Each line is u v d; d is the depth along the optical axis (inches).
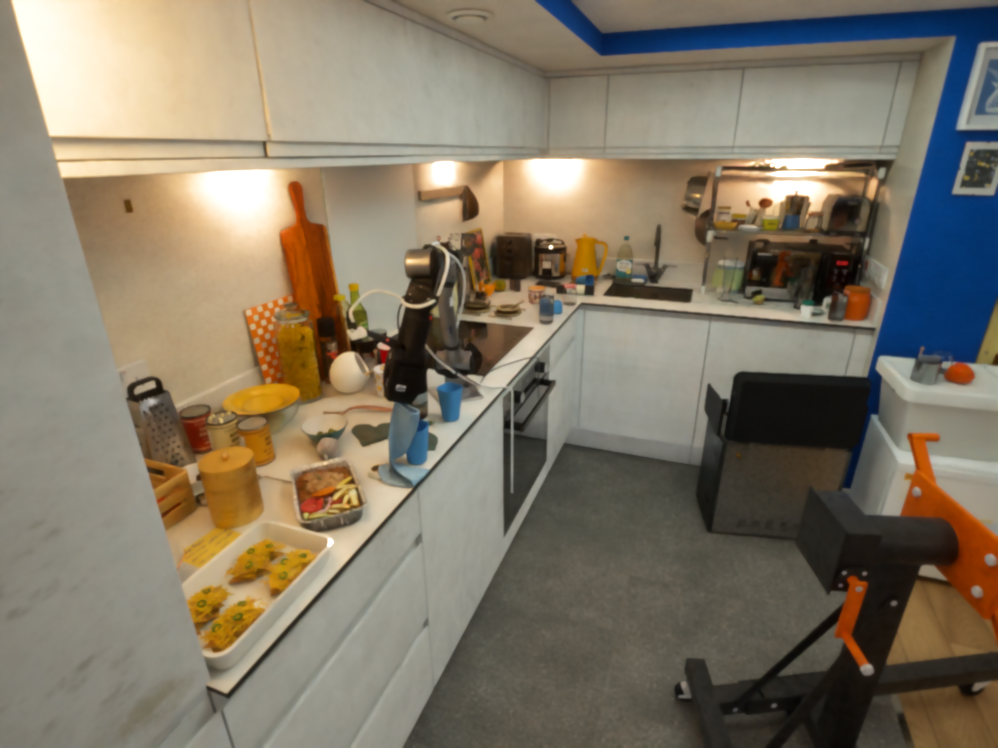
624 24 83.64
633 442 120.62
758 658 72.50
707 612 79.95
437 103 68.83
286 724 36.87
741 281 112.99
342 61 50.55
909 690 63.58
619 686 68.90
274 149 44.63
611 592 83.81
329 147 50.98
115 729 24.75
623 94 104.25
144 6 32.98
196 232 54.65
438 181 101.74
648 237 125.76
